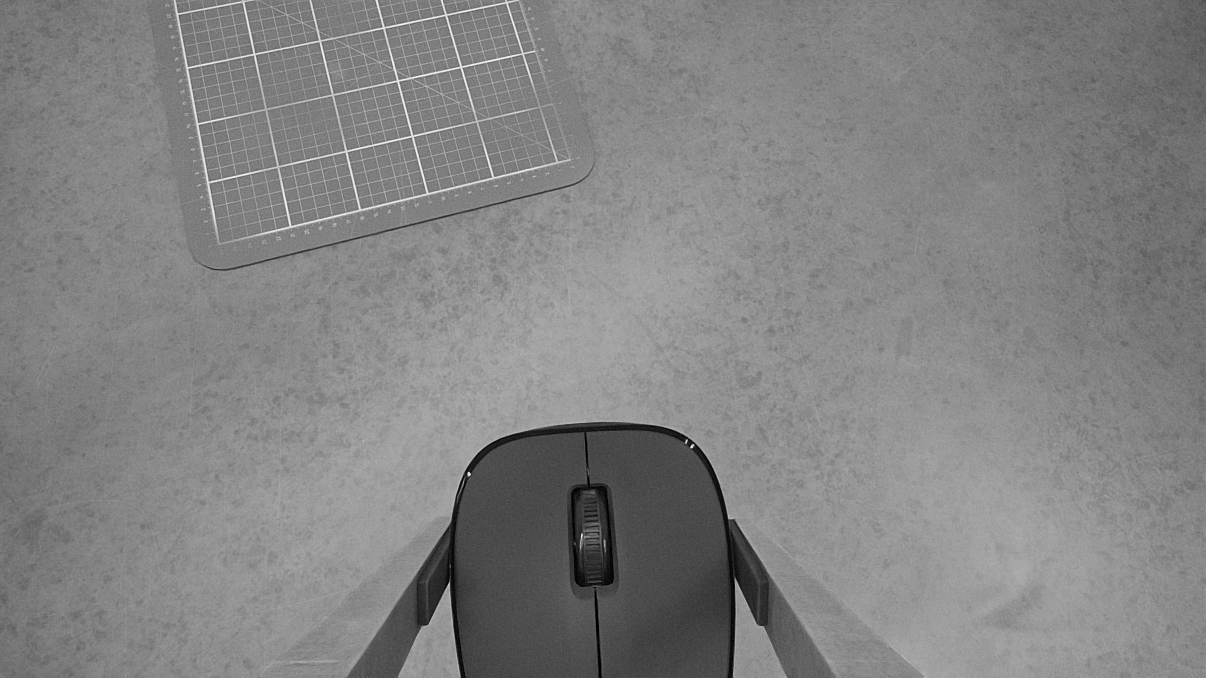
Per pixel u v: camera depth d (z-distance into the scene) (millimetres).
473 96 493
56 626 390
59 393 424
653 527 135
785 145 501
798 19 531
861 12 536
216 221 457
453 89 494
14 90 476
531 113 492
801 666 102
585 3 524
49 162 464
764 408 448
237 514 412
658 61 514
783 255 478
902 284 477
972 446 449
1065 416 458
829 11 535
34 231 451
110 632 391
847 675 88
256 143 473
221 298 446
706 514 140
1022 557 432
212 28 495
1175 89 534
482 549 134
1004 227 493
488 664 123
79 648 388
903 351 464
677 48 518
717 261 473
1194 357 475
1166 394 467
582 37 515
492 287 459
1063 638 421
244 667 390
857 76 520
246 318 443
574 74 506
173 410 425
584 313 458
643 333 456
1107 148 516
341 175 471
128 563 401
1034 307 478
